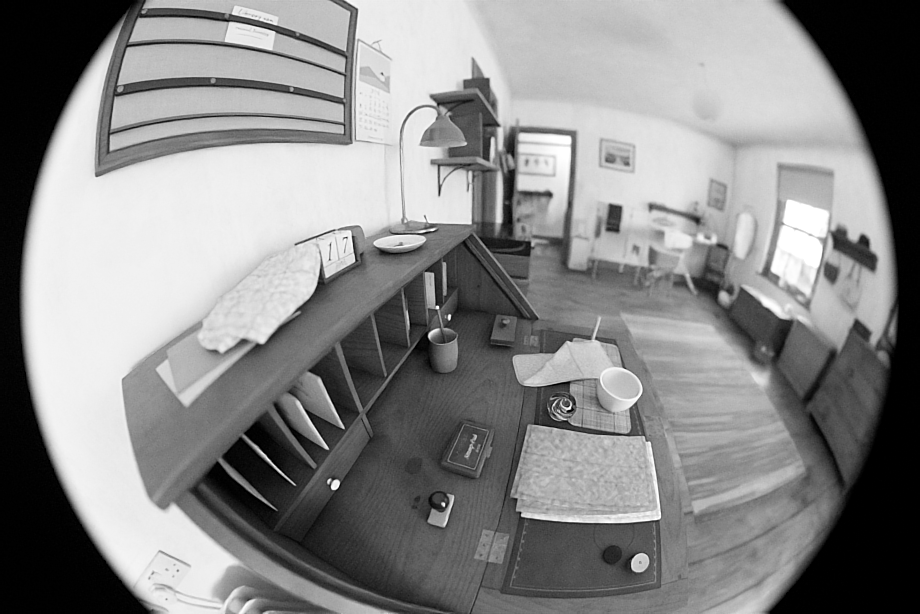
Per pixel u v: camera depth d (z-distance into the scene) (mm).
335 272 341
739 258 2144
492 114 1021
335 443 299
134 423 62
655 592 92
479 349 639
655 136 2373
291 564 90
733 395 1041
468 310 827
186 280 208
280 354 179
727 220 2358
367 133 523
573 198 3230
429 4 545
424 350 633
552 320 2201
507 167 2474
